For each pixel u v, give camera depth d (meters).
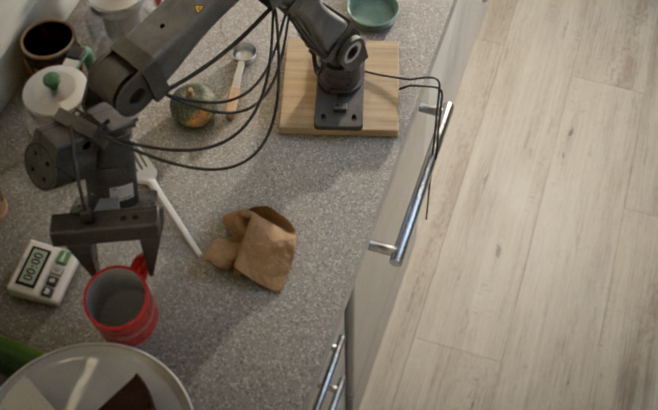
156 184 1.541
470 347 2.342
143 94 1.239
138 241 1.488
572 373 2.302
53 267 1.429
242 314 1.414
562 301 2.426
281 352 1.377
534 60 2.943
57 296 1.407
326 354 1.402
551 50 2.970
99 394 1.220
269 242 1.453
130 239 1.208
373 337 2.055
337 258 1.478
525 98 2.847
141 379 1.173
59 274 1.424
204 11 1.249
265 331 1.398
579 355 2.332
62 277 1.426
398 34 1.779
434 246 2.522
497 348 2.341
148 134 1.620
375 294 1.935
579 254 2.514
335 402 1.584
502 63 2.932
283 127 1.616
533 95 2.855
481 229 2.558
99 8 1.611
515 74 2.905
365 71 1.687
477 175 2.668
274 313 1.417
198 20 1.246
